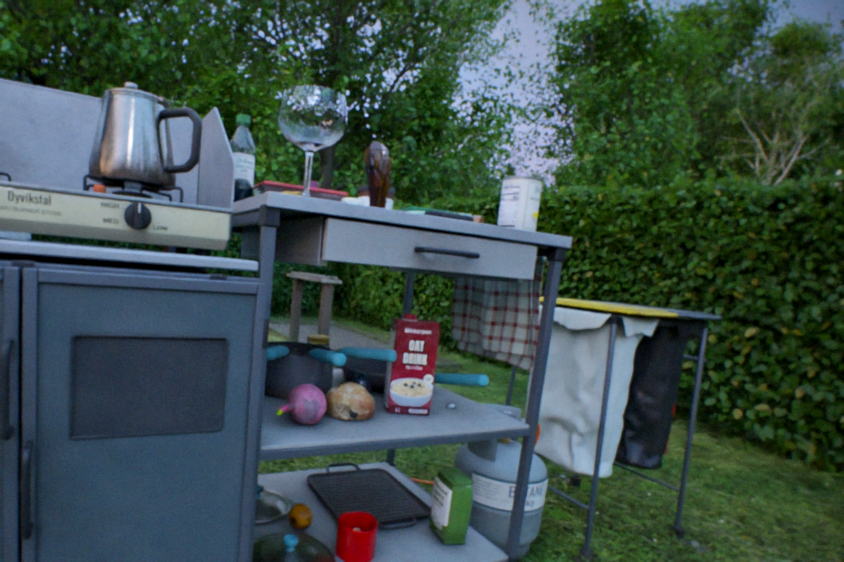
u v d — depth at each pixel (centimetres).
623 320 120.1
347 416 92.4
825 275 198.8
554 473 180.6
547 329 97.6
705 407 235.6
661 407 136.4
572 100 1323.1
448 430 92.2
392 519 112.6
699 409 238.0
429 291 438.6
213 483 72.4
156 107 83.4
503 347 114.8
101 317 62.8
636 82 1233.3
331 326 550.9
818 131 2162.7
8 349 55.8
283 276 553.5
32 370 60.1
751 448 221.8
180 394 68.3
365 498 123.9
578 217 292.9
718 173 2344.4
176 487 70.2
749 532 149.1
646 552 131.9
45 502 63.4
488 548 106.6
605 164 1323.4
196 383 69.1
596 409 127.8
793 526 152.1
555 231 308.0
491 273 88.9
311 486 127.3
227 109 787.0
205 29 926.8
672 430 244.0
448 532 105.8
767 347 216.0
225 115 784.6
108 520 67.1
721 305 227.6
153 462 68.2
